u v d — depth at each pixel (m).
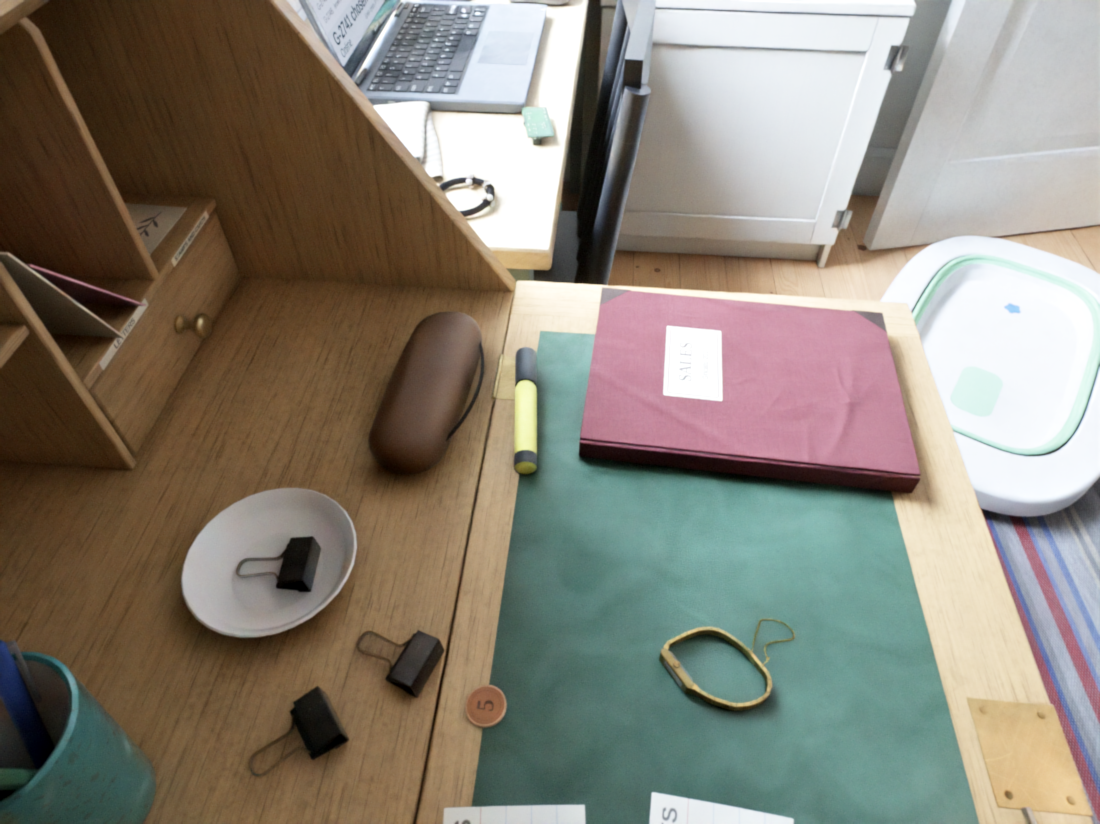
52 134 0.484
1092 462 1.391
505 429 0.585
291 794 0.409
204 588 0.479
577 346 0.648
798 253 1.926
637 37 0.749
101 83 0.580
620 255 1.952
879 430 0.560
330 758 0.422
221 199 0.650
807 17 1.463
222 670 0.456
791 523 0.528
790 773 0.417
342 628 0.474
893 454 0.545
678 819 0.401
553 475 0.555
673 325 0.638
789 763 0.421
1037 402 1.567
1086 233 2.021
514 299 0.690
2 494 0.543
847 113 1.604
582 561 0.507
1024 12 1.552
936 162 1.784
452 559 0.507
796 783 0.414
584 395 0.609
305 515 0.519
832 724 0.435
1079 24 1.590
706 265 1.924
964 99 1.670
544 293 0.696
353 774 0.416
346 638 0.470
